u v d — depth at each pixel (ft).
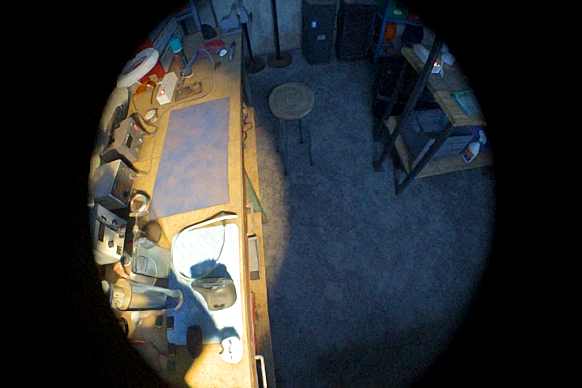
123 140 1.872
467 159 4.038
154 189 1.939
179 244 1.673
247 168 4.401
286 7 6.332
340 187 4.884
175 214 1.808
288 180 5.048
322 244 4.307
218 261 1.578
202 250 1.643
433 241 4.173
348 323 3.623
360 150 5.339
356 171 5.059
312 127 5.782
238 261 1.591
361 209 4.607
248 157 4.532
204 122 2.305
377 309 3.689
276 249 4.312
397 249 4.163
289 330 3.630
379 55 6.813
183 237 1.700
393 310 3.655
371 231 4.370
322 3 5.401
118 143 1.851
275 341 3.557
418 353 3.257
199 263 1.596
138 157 2.124
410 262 4.024
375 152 5.289
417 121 3.786
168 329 1.370
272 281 4.034
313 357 3.406
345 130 5.672
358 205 4.654
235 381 1.232
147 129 2.366
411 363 3.194
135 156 2.068
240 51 3.015
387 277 3.933
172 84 2.641
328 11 5.562
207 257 1.616
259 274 3.403
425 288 3.771
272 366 2.812
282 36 7.252
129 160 2.059
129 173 1.907
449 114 2.539
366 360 3.317
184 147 2.154
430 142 3.591
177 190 1.914
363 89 6.449
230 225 1.728
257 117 5.710
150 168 2.066
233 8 3.016
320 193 4.842
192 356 1.271
